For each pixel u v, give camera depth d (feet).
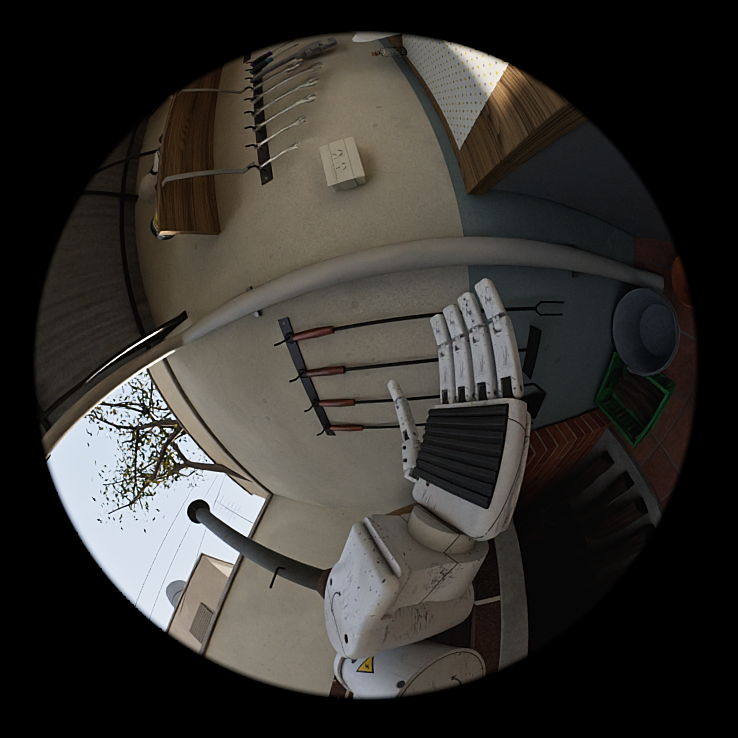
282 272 1.358
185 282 1.500
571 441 1.252
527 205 0.705
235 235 1.195
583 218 0.496
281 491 4.450
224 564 5.549
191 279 1.472
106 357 0.901
